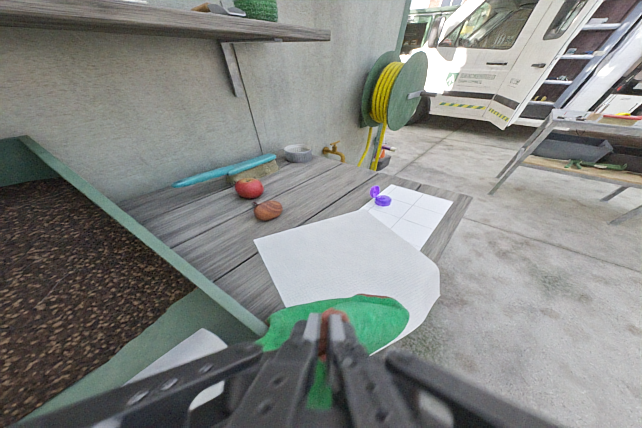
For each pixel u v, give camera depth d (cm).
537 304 108.5
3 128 33.7
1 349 20.6
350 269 34.1
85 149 41.8
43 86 34.4
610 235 152.2
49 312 22.9
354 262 35.3
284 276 33.0
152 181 53.9
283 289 31.1
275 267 34.4
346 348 8.1
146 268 29.3
